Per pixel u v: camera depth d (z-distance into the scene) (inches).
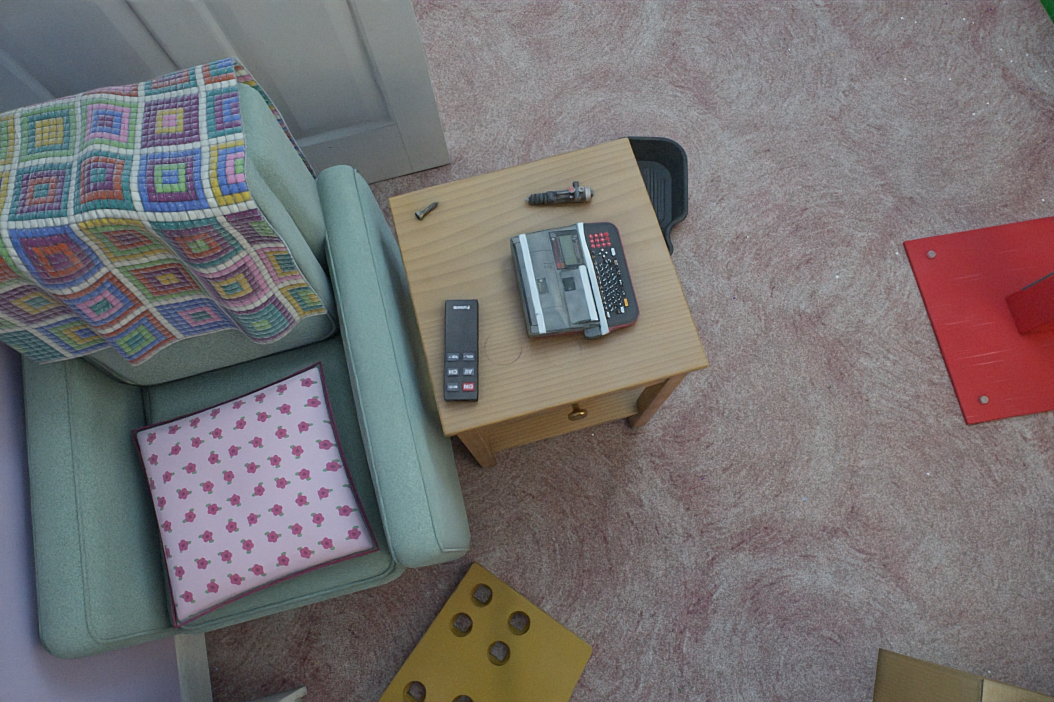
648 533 63.60
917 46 76.66
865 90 75.42
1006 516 62.55
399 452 43.03
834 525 63.03
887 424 65.34
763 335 68.31
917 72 75.75
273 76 56.56
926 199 71.53
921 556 61.94
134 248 36.25
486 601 62.13
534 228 45.97
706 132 74.89
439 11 80.93
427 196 46.99
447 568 63.56
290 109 60.75
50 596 41.56
